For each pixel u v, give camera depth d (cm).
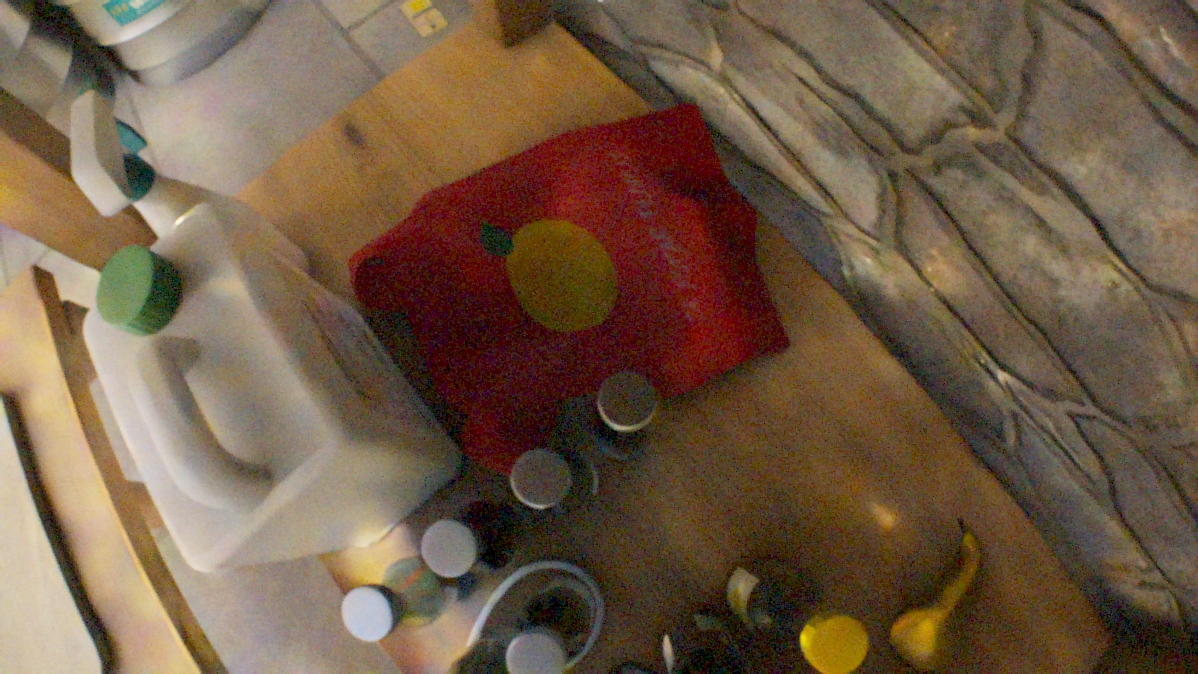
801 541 46.8
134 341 27.6
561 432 49.5
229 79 85.3
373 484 33.6
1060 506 46.6
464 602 45.7
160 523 64.3
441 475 44.2
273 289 30.6
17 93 62.4
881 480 48.0
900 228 44.5
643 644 44.7
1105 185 25.7
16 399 30.2
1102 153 24.7
